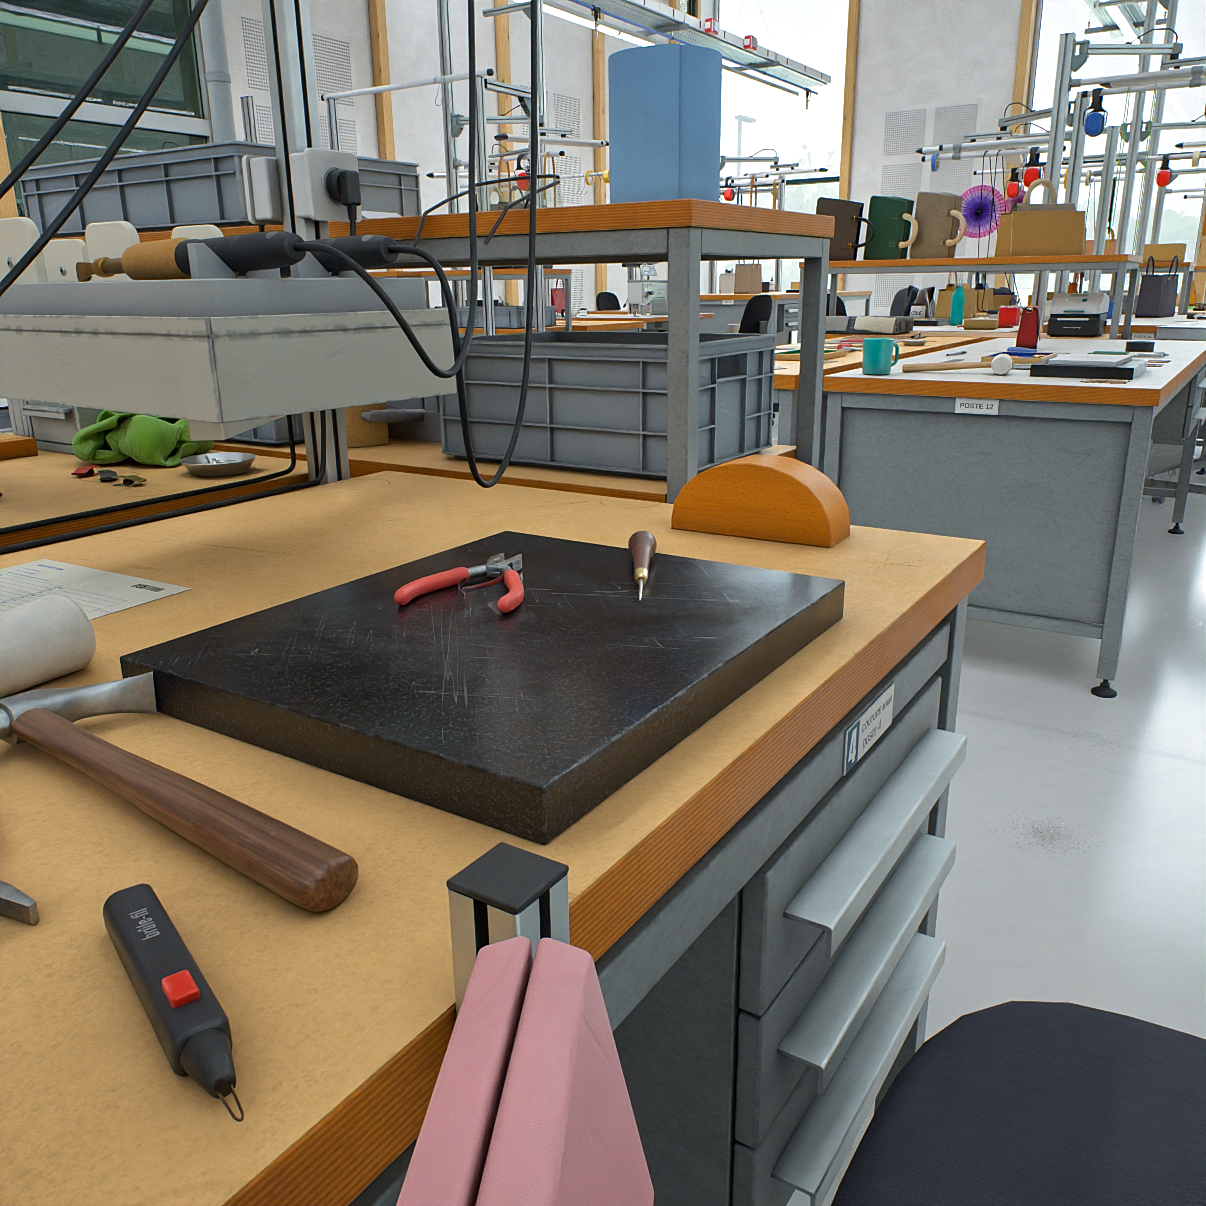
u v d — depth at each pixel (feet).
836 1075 2.702
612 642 2.058
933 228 14.998
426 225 4.277
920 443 8.652
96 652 2.328
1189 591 11.045
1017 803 6.634
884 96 40.627
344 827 1.560
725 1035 2.247
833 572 2.888
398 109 29.752
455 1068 0.553
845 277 43.301
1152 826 6.334
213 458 4.571
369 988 1.201
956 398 8.332
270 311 2.312
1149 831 6.278
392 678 1.884
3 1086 1.060
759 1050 2.212
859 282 43.034
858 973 2.547
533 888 1.090
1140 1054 2.479
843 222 15.768
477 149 15.588
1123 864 5.929
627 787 1.672
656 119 4.242
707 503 3.324
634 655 1.984
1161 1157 2.209
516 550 2.781
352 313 2.435
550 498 3.939
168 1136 0.995
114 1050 1.108
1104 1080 2.416
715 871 1.886
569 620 2.196
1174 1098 2.361
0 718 1.792
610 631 2.123
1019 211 14.079
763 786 1.892
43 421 5.218
